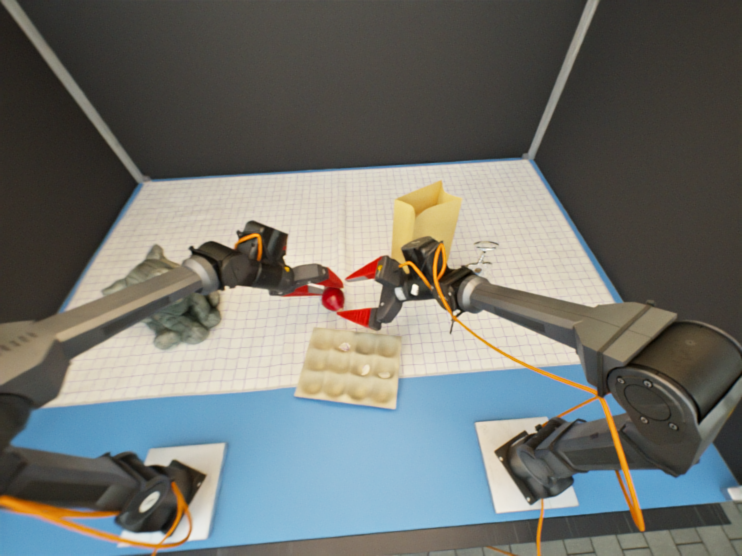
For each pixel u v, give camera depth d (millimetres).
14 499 289
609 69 790
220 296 823
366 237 949
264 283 535
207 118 989
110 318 330
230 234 968
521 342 735
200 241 953
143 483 438
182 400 673
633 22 713
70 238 860
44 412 664
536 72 949
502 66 930
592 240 891
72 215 871
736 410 560
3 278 697
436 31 850
